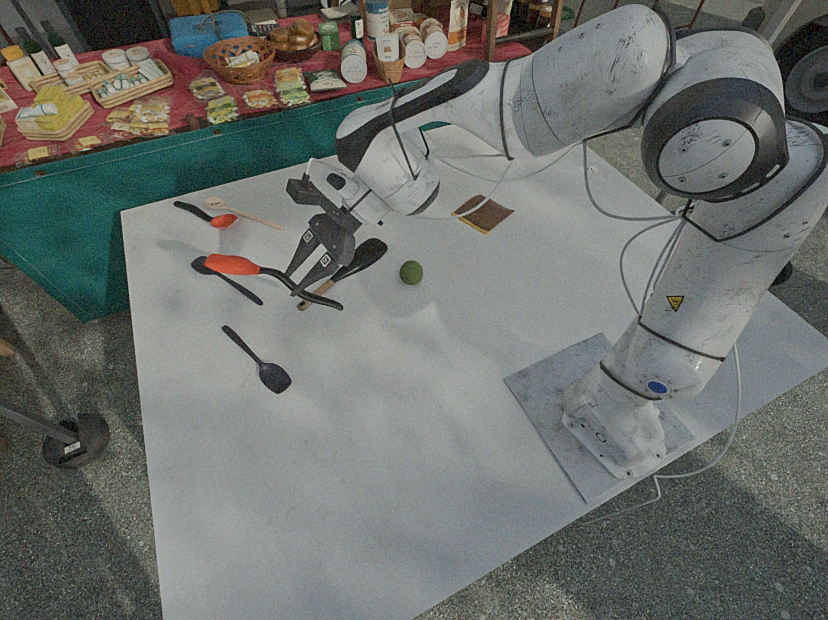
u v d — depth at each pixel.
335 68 1.640
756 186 0.372
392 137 0.565
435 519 0.757
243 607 0.677
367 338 0.984
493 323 1.013
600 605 1.275
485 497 0.780
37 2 2.710
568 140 0.449
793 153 0.372
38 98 1.295
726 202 0.420
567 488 0.791
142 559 1.333
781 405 1.669
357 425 0.859
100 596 1.274
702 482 1.491
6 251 1.385
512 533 0.745
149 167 1.386
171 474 0.798
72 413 1.616
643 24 0.362
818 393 1.702
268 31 1.783
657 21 0.368
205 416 0.867
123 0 2.711
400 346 0.972
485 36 1.649
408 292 1.067
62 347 1.789
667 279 0.534
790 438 1.590
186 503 0.768
